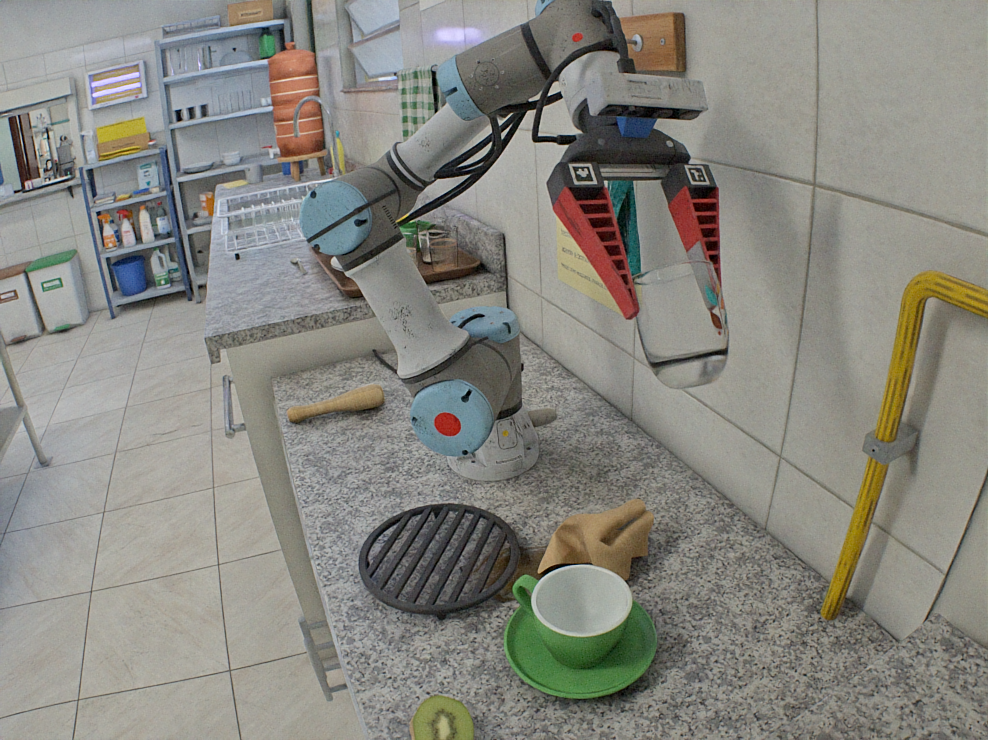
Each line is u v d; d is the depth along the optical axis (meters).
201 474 2.301
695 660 0.550
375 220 0.644
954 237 0.416
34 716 1.250
